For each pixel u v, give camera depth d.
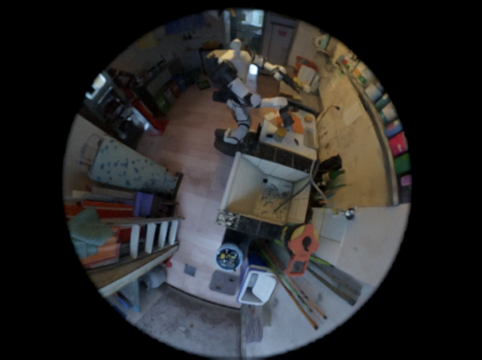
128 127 2.030
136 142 1.898
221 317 0.962
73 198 0.251
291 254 0.482
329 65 0.561
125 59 0.592
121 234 0.663
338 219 0.413
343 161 0.580
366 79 0.188
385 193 0.237
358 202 0.402
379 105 0.176
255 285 0.812
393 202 0.139
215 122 1.908
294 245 0.463
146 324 0.392
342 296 0.191
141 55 0.807
